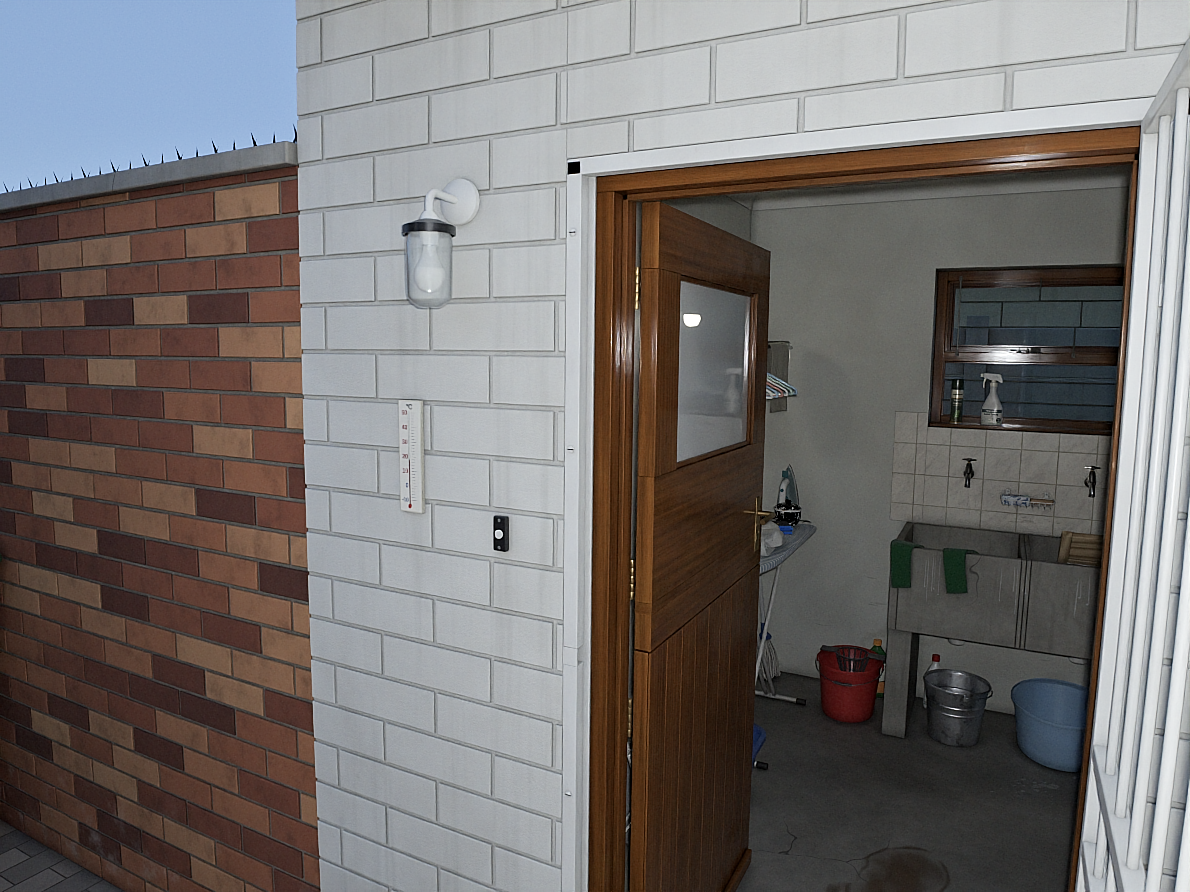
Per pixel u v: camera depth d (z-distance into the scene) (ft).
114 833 7.863
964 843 8.903
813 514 13.374
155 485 6.981
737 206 12.704
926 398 12.379
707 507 6.617
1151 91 3.413
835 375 12.999
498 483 5.240
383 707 5.918
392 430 5.626
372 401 5.716
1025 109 3.653
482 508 5.343
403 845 5.958
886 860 8.608
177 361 6.682
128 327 6.996
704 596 6.690
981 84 3.724
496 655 5.377
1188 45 2.487
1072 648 10.118
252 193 6.078
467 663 5.501
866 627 13.127
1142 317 3.406
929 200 12.095
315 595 6.147
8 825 8.946
